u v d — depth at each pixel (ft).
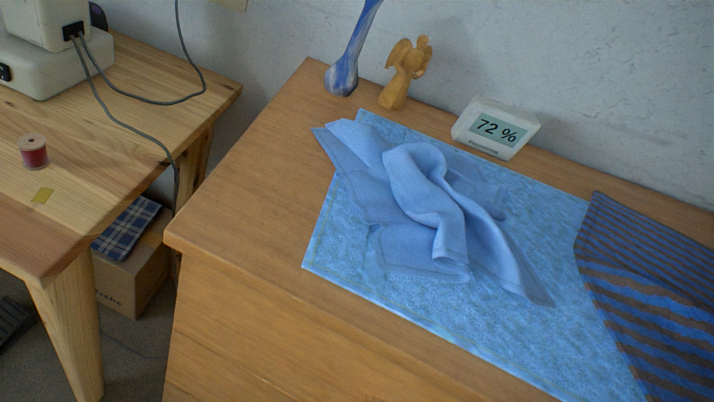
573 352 1.022
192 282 1.192
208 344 1.417
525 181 1.647
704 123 1.717
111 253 2.908
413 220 1.268
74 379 2.400
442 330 0.971
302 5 2.098
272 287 0.971
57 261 1.241
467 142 1.769
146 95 2.089
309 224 1.164
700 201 1.896
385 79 2.150
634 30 1.622
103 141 1.724
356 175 1.341
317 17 2.103
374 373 1.070
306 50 2.240
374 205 1.262
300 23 2.161
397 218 1.254
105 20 2.417
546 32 1.734
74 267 1.581
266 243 1.069
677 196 1.919
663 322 1.161
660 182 1.910
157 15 2.512
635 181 1.949
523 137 1.658
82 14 1.828
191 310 1.310
